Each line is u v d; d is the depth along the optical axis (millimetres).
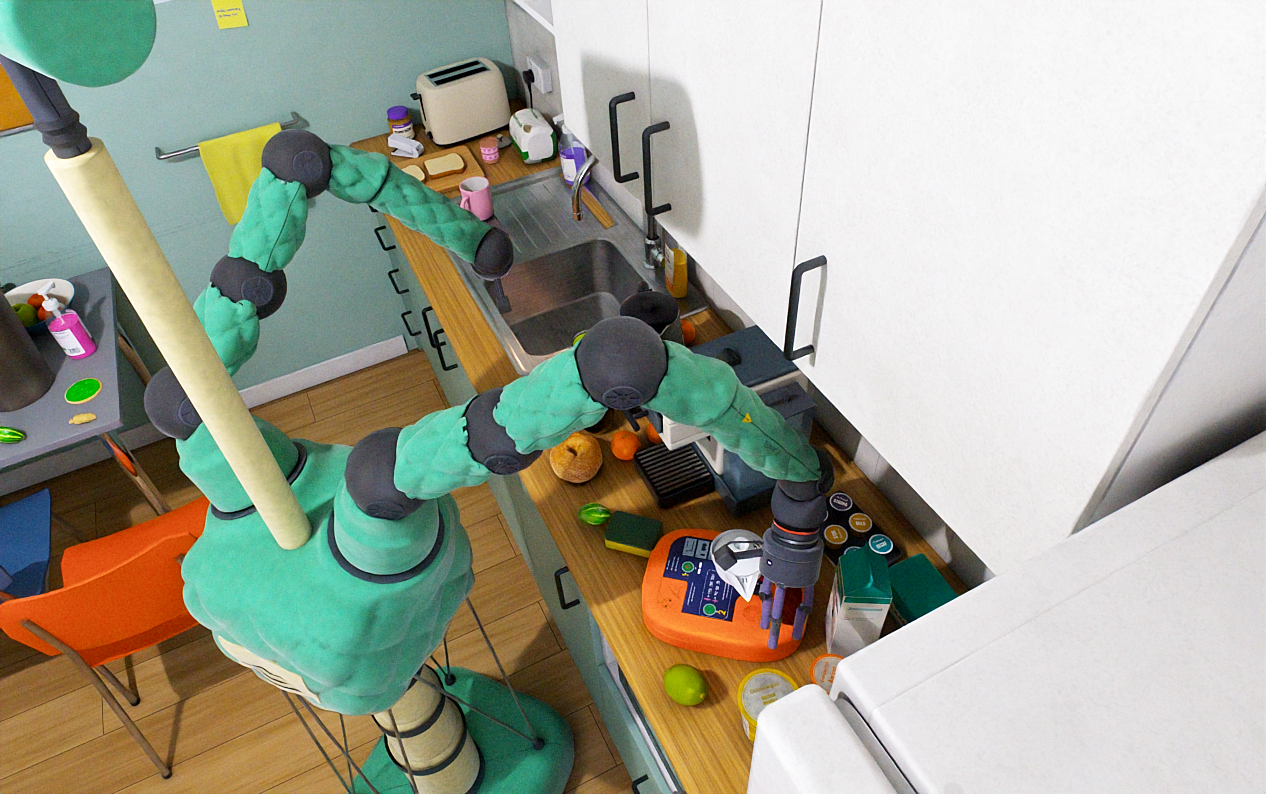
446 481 1000
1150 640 538
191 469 1190
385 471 1021
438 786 1801
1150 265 534
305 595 1144
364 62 2520
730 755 1242
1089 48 518
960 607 562
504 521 2678
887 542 1455
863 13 692
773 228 954
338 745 1479
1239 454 641
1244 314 554
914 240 737
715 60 937
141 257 838
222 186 2493
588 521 1512
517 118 2481
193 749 2201
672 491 1584
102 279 2477
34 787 2151
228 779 2141
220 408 991
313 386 3174
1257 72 436
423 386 3140
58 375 2178
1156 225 520
